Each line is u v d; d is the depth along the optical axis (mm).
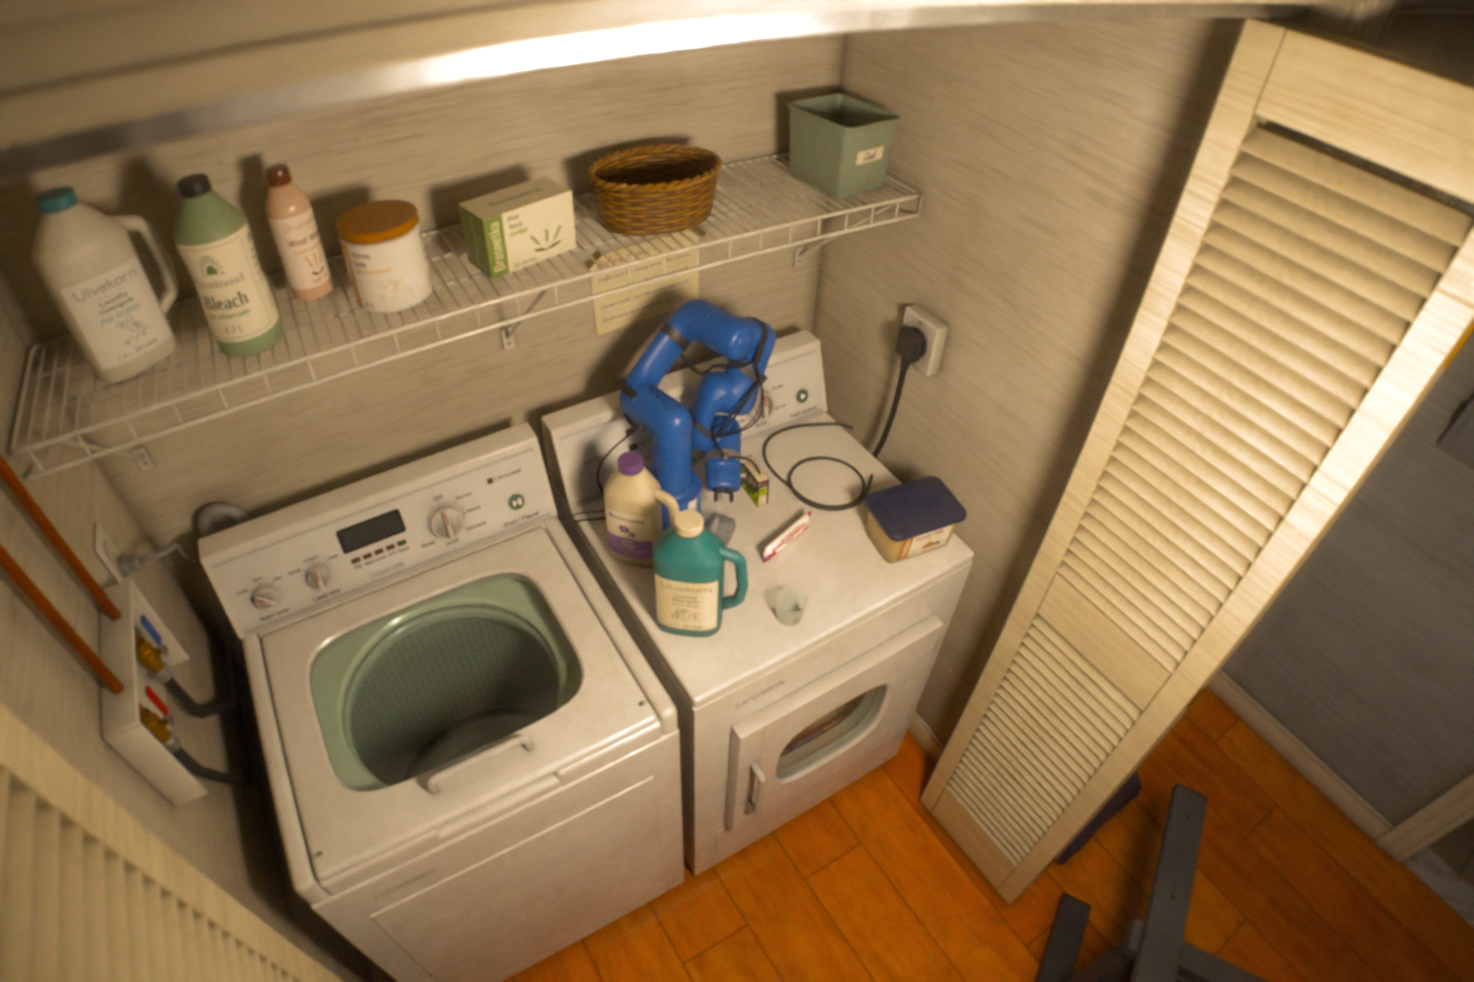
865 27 523
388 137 1230
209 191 940
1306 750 2192
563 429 1616
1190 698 1227
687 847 1910
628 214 1326
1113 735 1424
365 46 321
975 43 1305
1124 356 1127
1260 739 2313
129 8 265
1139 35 1047
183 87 290
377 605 1468
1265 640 2228
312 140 1164
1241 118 853
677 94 1470
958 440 1738
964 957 1853
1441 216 723
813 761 1827
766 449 1853
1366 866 2001
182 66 285
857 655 1625
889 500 1594
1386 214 774
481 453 1548
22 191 972
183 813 1061
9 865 446
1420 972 1783
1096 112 1157
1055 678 1518
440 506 1524
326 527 1422
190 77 289
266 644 1385
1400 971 1788
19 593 824
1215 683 2428
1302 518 964
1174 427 1103
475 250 1237
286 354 1354
